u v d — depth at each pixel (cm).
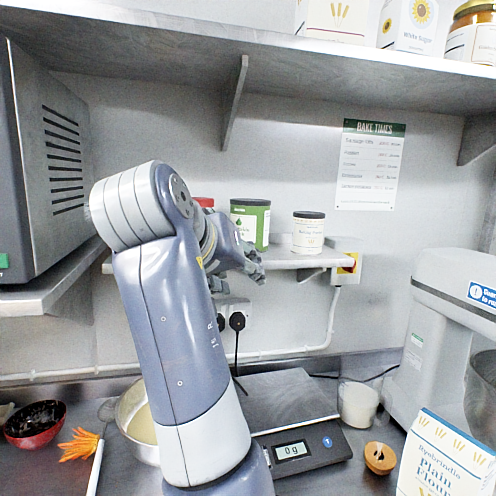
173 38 50.7
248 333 97.0
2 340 80.6
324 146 88.9
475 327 66.9
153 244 23.5
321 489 64.0
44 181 45.5
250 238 75.9
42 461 67.5
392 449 74.5
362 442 76.1
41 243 44.2
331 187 92.3
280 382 87.2
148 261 22.9
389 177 95.8
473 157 94.9
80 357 86.3
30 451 69.8
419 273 81.2
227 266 35.9
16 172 37.5
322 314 101.8
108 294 84.2
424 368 82.6
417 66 58.6
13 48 37.2
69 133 56.7
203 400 22.2
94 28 48.4
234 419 23.4
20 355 82.5
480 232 109.4
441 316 78.3
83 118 65.7
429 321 80.8
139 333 22.7
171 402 21.9
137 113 75.9
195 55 57.4
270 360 98.7
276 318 98.1
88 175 68.9
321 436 72.4
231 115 68.3
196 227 28.1
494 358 73.3
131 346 89.1
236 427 23.4
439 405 82.8
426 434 56.8
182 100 77.6
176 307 22.5
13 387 81.3
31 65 41.9
